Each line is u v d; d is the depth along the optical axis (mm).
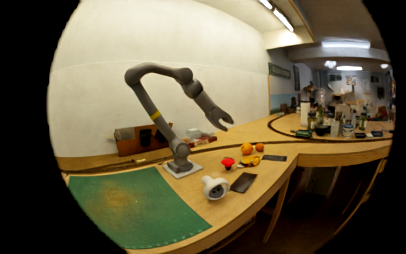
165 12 865
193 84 586
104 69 595
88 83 516
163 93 908
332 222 563
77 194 136
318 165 587
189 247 177
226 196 392
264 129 1234
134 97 762
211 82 1202
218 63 1281
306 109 1143
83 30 400
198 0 1041
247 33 1605
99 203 197
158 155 718
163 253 125
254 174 510
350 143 567
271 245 652
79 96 467
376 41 700
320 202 1047
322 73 4670
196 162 660
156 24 833
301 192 1415
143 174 489
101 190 274
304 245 456
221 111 626
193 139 941
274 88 2112
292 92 2800
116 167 483
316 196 1203
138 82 472
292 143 812
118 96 683
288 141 837
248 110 1585
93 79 542
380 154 277
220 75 1272
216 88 1243
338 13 803
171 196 374
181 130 1012
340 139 683
